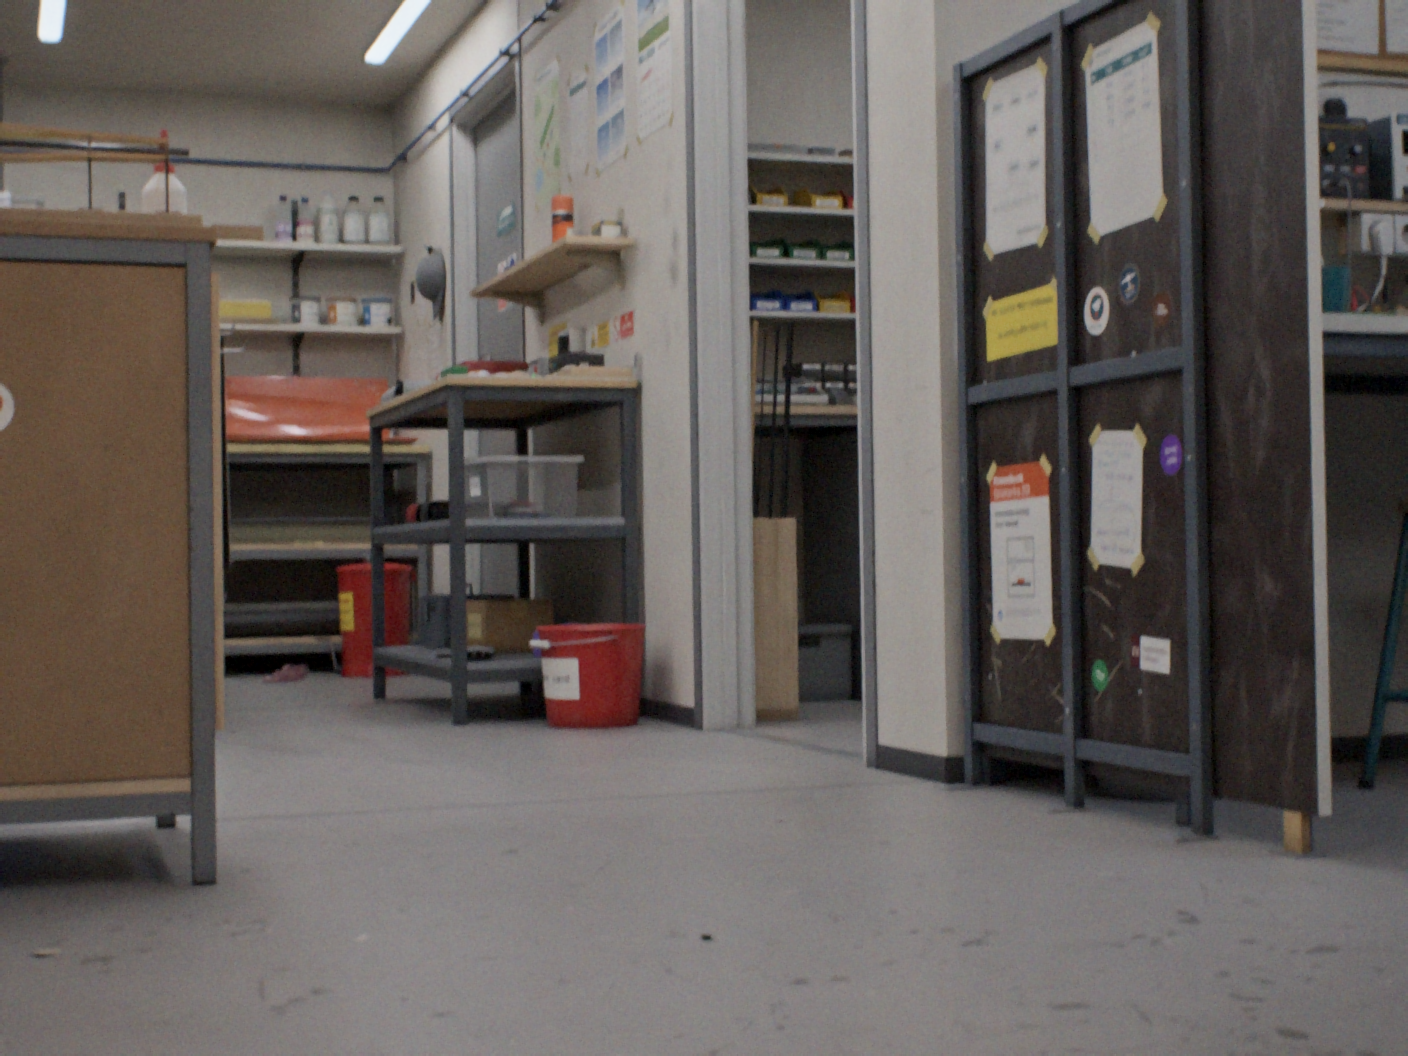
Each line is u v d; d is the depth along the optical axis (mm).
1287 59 2765
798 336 6433
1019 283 3492
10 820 2576
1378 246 3702
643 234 5399
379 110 8727
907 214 3845
